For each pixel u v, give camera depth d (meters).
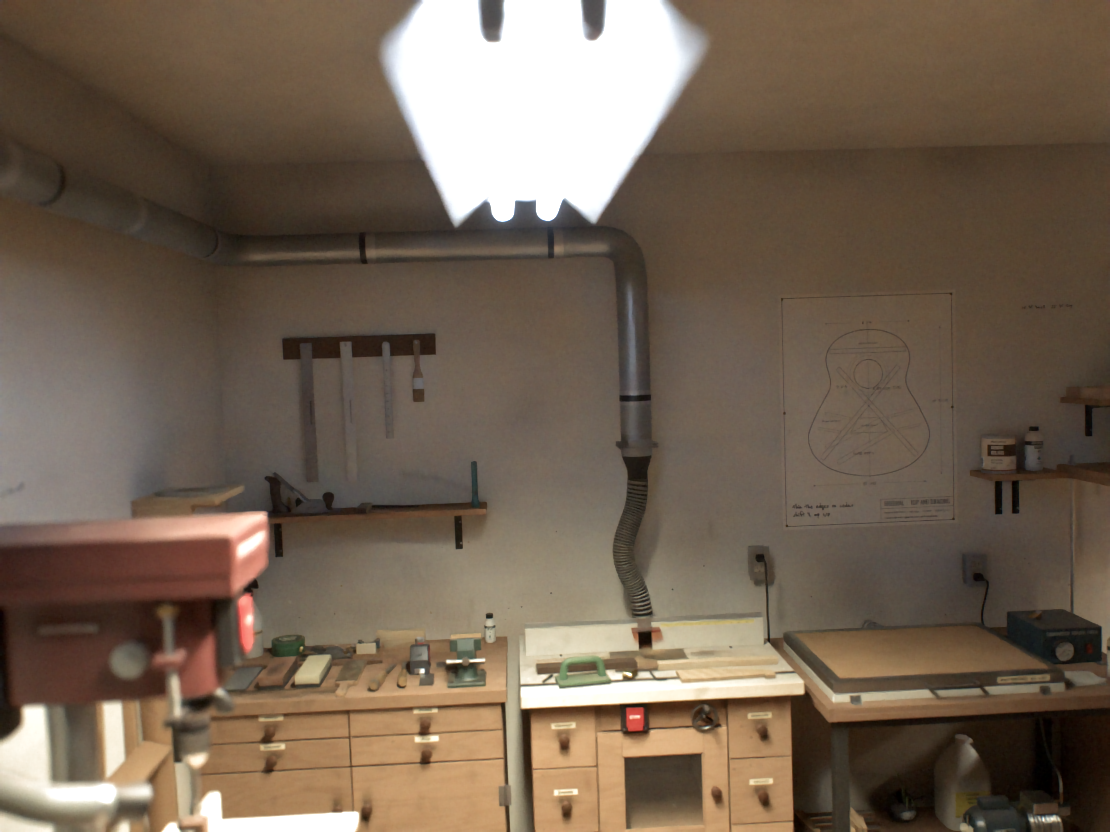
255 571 1.635
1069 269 3.433
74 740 1.578
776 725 2.884
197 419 3.052
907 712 2.760
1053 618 3.171
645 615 3.200
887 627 3.308
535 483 3.387
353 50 2.121
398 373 3.342
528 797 3.450
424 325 3.337
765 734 2.884
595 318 3.364
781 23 2.042
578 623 3.188
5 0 1.770
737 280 3.379
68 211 2.004
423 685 2.916
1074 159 3.411
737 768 2.886
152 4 1.814
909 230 3.398
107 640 1.542
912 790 3.516
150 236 2.439
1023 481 3.469
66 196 1.935
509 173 1.636
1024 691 2.820
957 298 3.420
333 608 3.379
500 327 3.350
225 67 2.210
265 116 2.656
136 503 2.496
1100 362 3.457
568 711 2.852
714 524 3.425
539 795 2.862
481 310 3.343
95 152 2.364
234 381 3.318
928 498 3.454
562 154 1.465
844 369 3.413
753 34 2.107
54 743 1.576
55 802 1.365
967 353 3.433
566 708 2.851
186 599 1.555
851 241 3.390
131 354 2.541
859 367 3.415
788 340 3.398
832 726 2.801
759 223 3.371
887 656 3.011
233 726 2.838
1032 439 3.376
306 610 3.374
